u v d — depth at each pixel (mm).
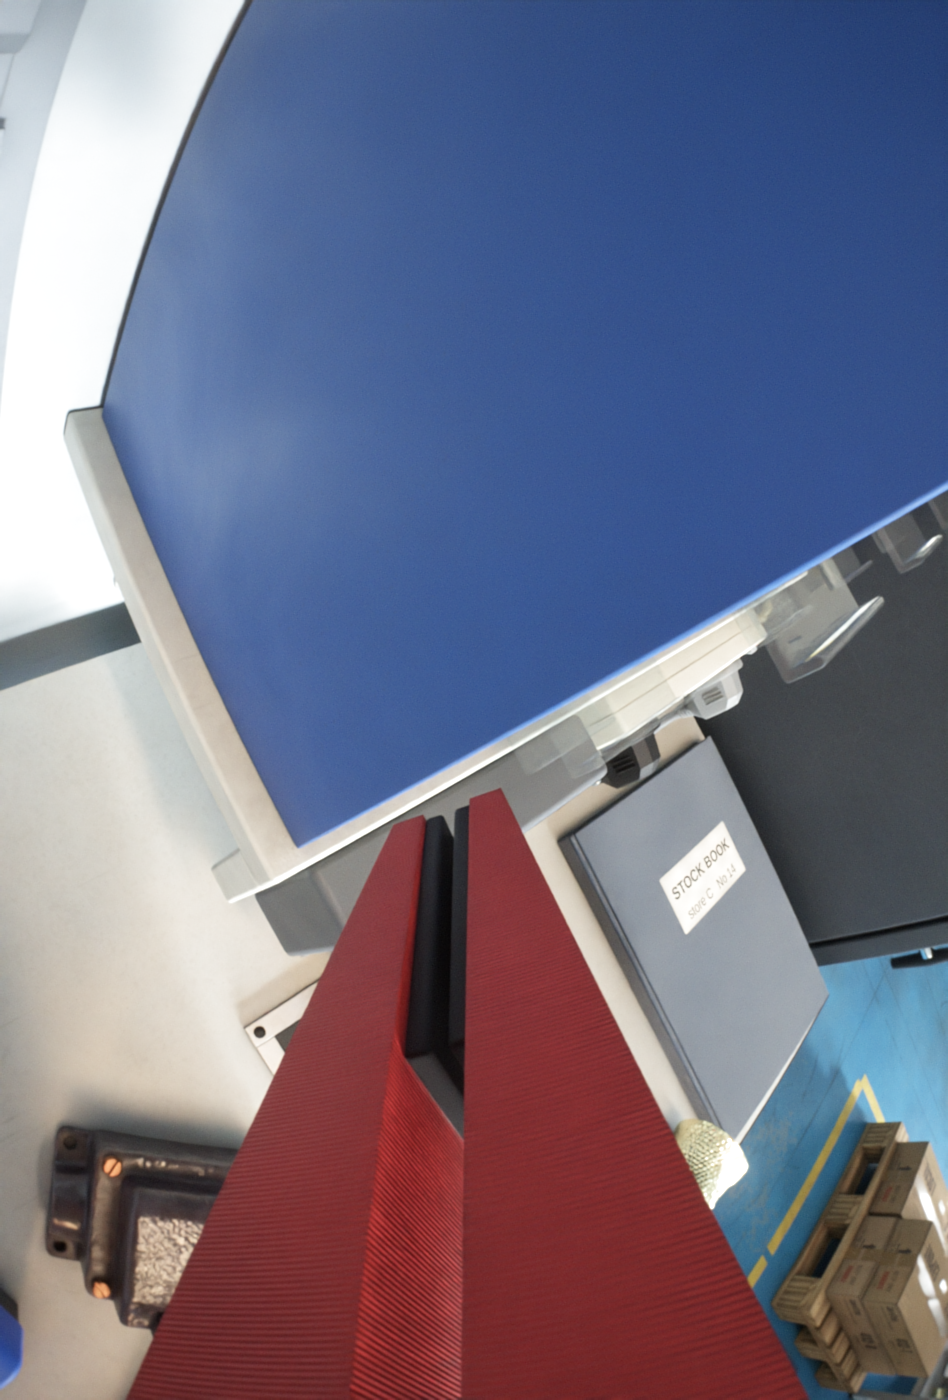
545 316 93
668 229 76
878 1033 2251
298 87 107
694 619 94
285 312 132
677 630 97
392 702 150
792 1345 1493
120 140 130
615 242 81
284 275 128
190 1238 213
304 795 195
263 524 163
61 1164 248
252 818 208
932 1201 1708
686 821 572
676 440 87
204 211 141
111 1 90
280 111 112
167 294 164
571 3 68
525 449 104
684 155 70
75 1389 200
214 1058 320
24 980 280
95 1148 244
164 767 362
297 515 152
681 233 75
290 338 134
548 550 108
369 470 130
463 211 95
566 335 92
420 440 118
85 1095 276
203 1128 302
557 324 92
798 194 64
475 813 69
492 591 119
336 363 126
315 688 171
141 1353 229
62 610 348
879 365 66
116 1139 260
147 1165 240
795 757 616
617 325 86
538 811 299
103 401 223
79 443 215
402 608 137
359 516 137
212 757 208
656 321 82
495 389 104
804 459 76
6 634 332
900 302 61
